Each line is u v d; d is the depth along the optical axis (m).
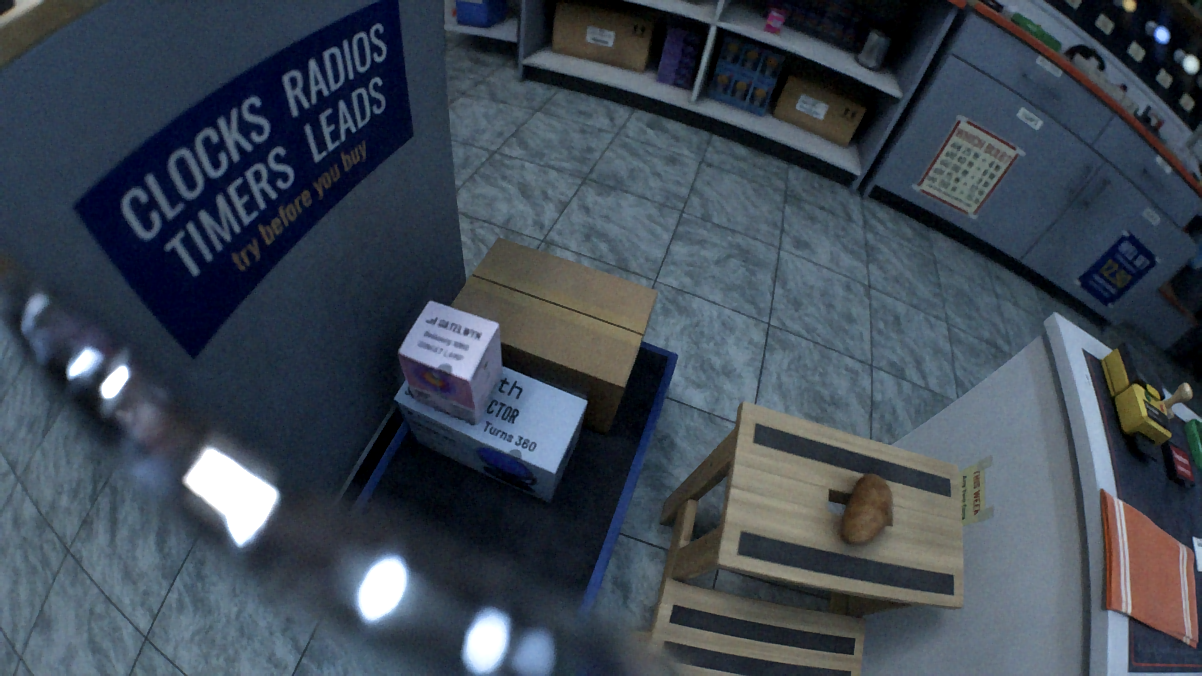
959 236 1.685
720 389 1.111
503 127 1.620
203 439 0.069
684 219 1.449
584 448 0.804
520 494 0.742
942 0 1.126
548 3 1.723
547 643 0.069
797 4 1.489
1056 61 0.959
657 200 1.484
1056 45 0.971
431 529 0.686
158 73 0.219
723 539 0.480
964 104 1.249
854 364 1.218
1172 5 0.745
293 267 0.459
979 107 1.229
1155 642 0.250
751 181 1.639
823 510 0.512
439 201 0.726
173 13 0.205
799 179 1.711
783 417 0.577
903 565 0.479
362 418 0.727
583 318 0.735
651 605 0.815
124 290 0.260
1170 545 0.317
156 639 0.579
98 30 0.156
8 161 0.132
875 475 0.508
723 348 1.182
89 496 0.684
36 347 0.069
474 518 0.708
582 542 0.712
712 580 0.855
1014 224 1.471
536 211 1.374
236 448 0.072
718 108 1.725
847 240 1.537
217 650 0.611
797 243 1.474
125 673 0.513
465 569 0.072
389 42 0.450
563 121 1.692
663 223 1.422
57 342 0.070
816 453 0.553
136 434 0.065
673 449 1.007
